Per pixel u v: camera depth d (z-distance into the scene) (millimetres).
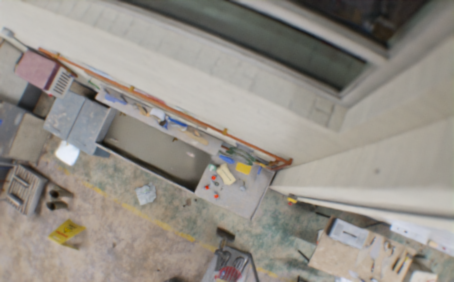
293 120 1324
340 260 3489
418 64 691
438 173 593
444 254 4191
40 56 2830
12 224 4253
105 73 2334
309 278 4181
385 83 886
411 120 773
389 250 3496
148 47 1260
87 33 1410
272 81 1242
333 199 1778
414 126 797
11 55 3483
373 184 927
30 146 4142
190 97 1818
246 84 1240
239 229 4272
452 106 595
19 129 3846
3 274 4142
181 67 1309
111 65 1934
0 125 3461
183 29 1216
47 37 1953
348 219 4282
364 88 987
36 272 4163
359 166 1118
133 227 4271
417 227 2701
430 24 557
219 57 1254
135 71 1792
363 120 976
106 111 3883
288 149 1998
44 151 4398
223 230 4270
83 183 4343
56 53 2344
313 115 1226
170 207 4307
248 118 1672
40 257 4196
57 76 2949
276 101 1232
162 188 4339
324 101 1232
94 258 4209
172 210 4302
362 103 1064
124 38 1266
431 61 620
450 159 567
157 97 2351
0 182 4216
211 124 2435
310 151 1755
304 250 4232
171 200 4319
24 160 4279
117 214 4292
